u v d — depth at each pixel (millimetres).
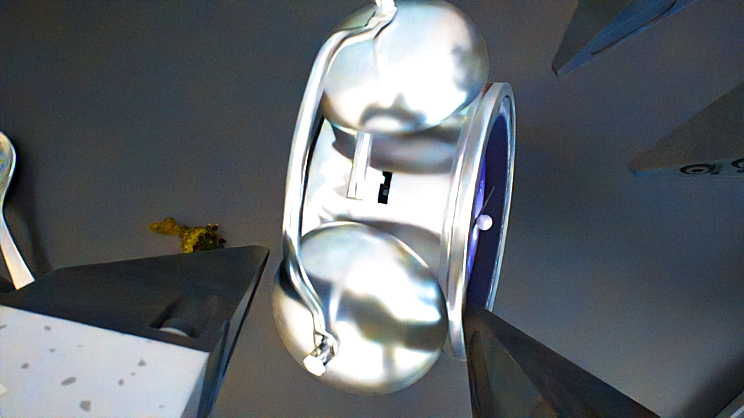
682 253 322
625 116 338
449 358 319
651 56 343
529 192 333
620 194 330
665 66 342
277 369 323
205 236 320
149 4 366
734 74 339
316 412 318
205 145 348
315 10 360
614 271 323
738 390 309
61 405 54
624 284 321
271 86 352
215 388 92
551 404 87
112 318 70
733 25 344
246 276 104
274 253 334
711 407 308
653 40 345
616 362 314
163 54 360
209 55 358
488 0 355
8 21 369
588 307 320
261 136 347
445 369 318
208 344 71
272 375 322
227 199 341
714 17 345
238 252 118
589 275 323
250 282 101
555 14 351
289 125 347
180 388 60
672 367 312
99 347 62
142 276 87
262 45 357
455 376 317
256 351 325
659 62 342
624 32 159
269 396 320
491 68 347
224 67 356
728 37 343
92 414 54
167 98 354
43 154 352
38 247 342
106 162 349
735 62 340
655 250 323
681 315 317
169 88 355
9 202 348
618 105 339
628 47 345
